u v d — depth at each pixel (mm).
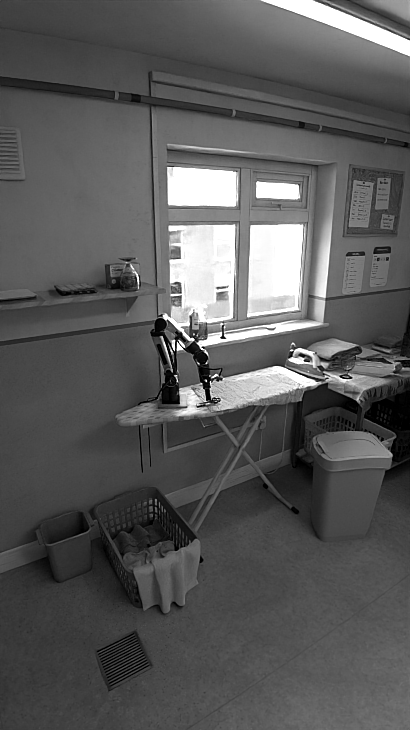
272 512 2571
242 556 2227
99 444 2204
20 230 1702
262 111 2129
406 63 1800
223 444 2690
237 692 1549
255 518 2520
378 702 1498
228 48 1692
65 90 1590
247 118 2053
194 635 1784
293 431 3030
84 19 1418
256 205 2490
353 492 2182
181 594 1898
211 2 1313
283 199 2590
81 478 2206
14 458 1976
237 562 2187
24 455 1999
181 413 1921
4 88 1519
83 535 2011
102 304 1987
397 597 1955
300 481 2880
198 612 1896
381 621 1834
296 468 3033
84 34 1540
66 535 2173
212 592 2004
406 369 2621
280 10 1361
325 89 2222
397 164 2793
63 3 1300
